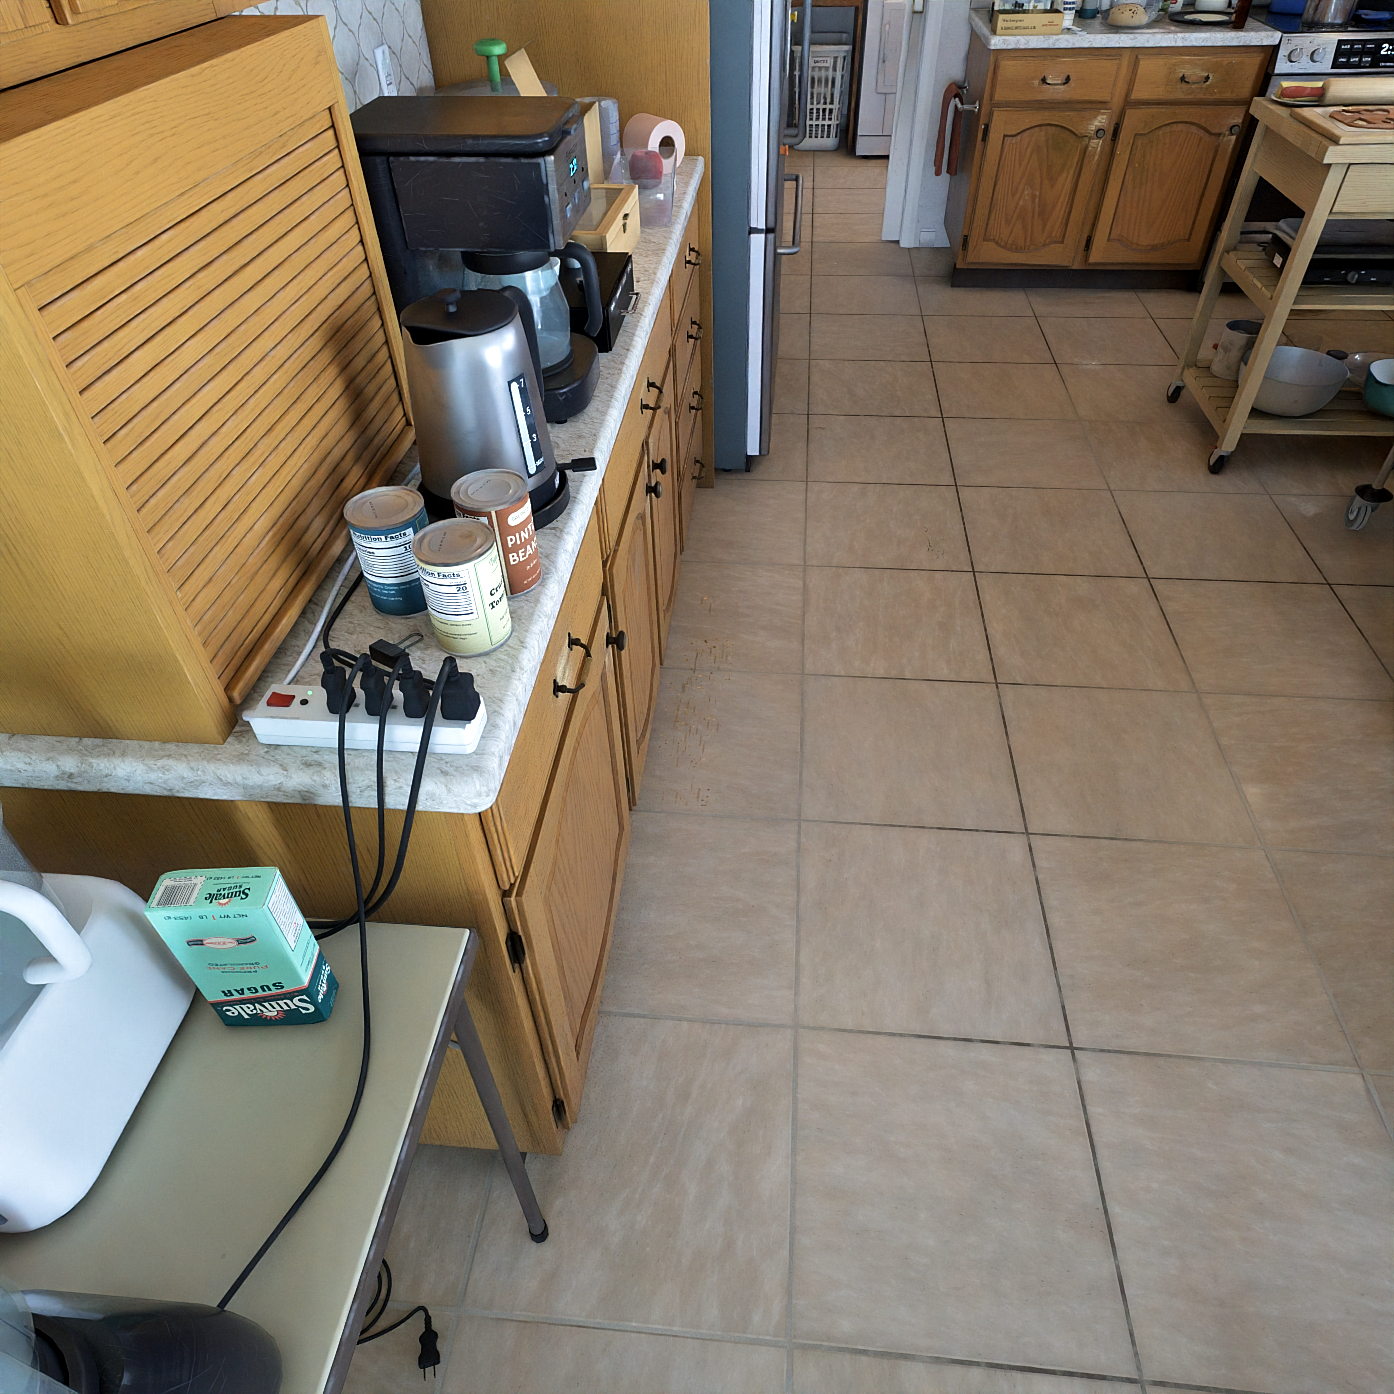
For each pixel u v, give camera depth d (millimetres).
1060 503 2840
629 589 1619
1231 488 2883
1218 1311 1308
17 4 687
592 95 2261
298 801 841
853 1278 1342
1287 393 2774
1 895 603
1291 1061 1564
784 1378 1259
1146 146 3662
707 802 1997
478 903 958
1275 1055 1572
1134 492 2877
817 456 3077
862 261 4421
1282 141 2618
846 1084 1547
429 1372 1271
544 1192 1433
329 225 1014
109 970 736
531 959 1083
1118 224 3850
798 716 2184
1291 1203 1407
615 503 1434
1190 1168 1444
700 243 2461
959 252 3988
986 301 4029
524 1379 1263
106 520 692
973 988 1669
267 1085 798
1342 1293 1322
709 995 1668
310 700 844
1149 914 1776
